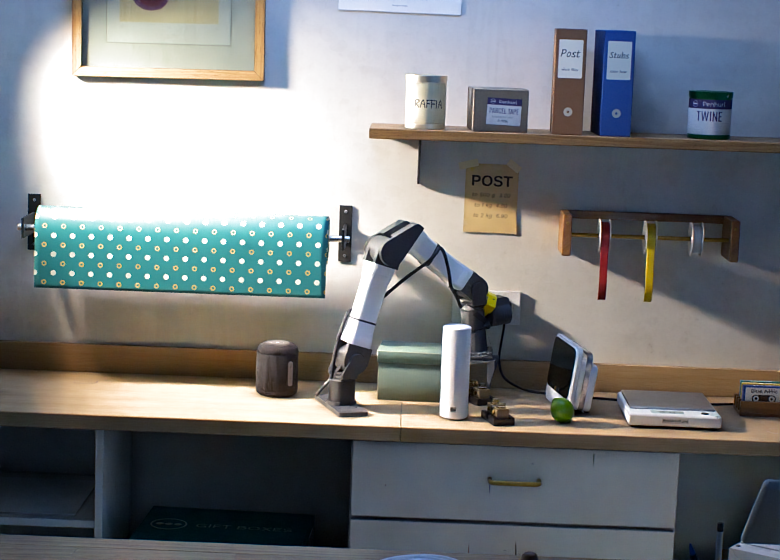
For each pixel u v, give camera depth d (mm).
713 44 4248
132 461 4405
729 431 3978
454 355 3965
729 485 4378
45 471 4414
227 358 4365
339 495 4405
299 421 3927
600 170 4298
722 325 4347
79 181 4332
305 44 4271
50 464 4411
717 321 4345
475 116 4097
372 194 4320
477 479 3950
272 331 4375
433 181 4312
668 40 4249
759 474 4372
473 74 4272
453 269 4130
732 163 4288
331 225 4334
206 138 4310
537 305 4350
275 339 4378
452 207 4320
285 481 4403
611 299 4344
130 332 4384
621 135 4091
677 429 3980
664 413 3982
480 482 3951
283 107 4294
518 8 4247
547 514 3958
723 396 4350
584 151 4293
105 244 4183
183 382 4296
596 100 4163
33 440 4403
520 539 3968
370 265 4051
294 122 4299
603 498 3950
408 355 4155
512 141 4094
